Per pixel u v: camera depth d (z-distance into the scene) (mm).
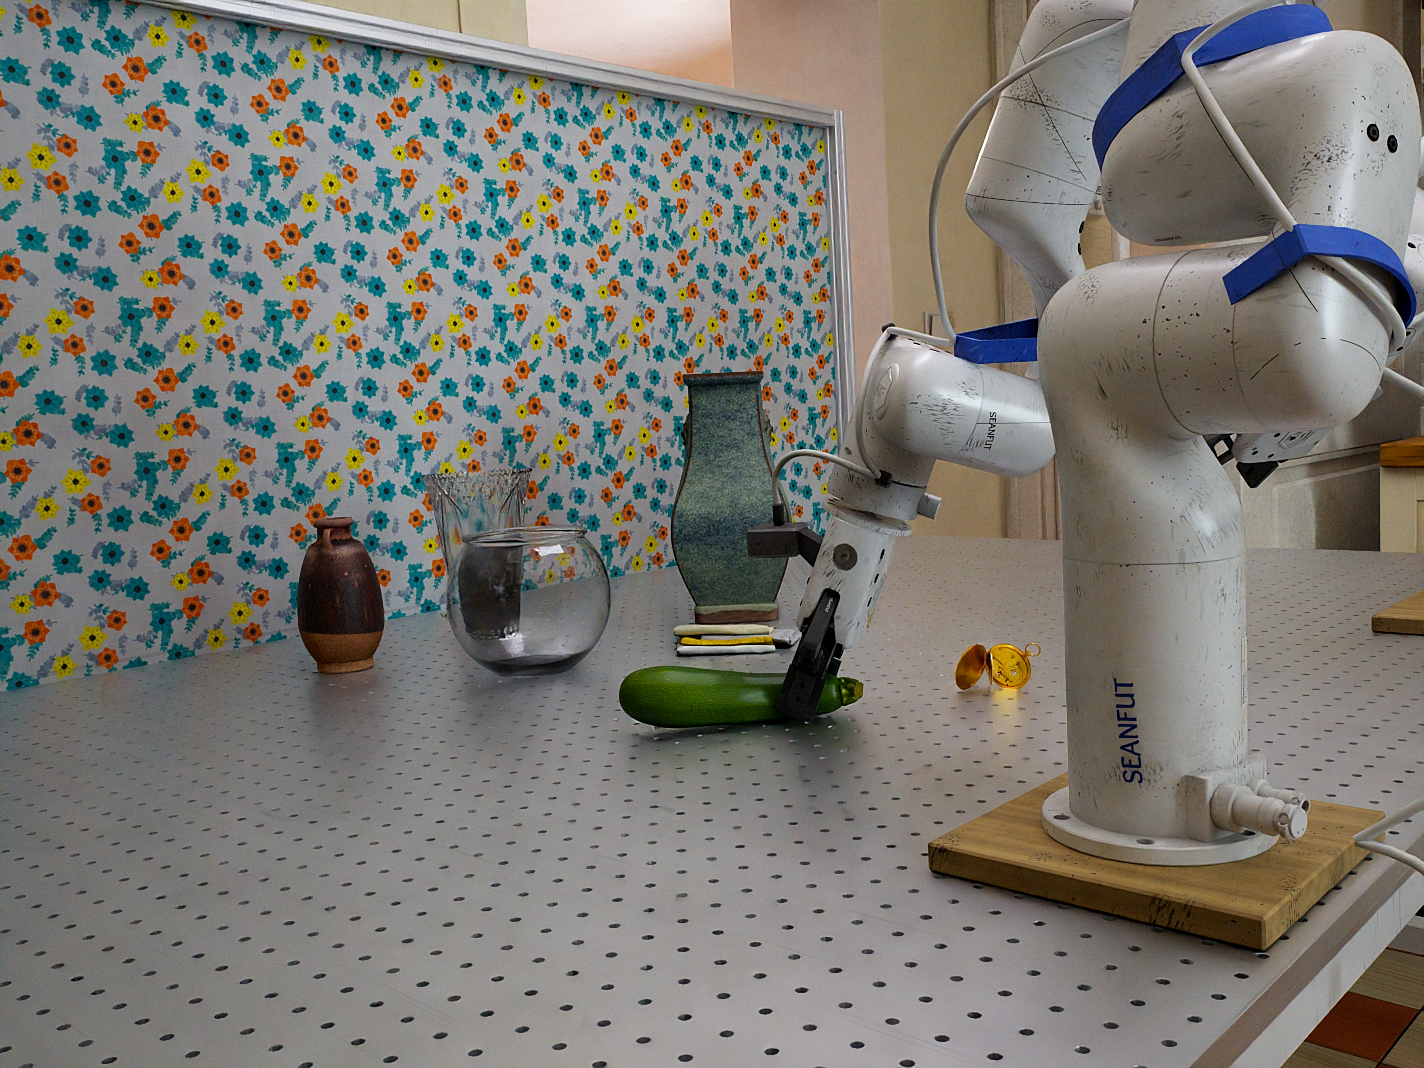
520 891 732
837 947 635
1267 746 931
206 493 1556
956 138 832
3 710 1300
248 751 1081
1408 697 1044
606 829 831
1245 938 606
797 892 708
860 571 1007
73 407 1441
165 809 929
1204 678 674
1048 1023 548
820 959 622
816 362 2402
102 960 669
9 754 1117
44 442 1420
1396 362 2552
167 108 1508
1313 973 615
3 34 1378
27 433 1407
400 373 1748
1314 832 706
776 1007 576
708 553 1537
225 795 956
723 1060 532
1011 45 3139
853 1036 546
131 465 1489
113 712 1262
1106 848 683
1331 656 1207
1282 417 621
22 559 1407
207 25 1539
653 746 1025
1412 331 1106
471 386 1834
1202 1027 537
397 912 711
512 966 634
